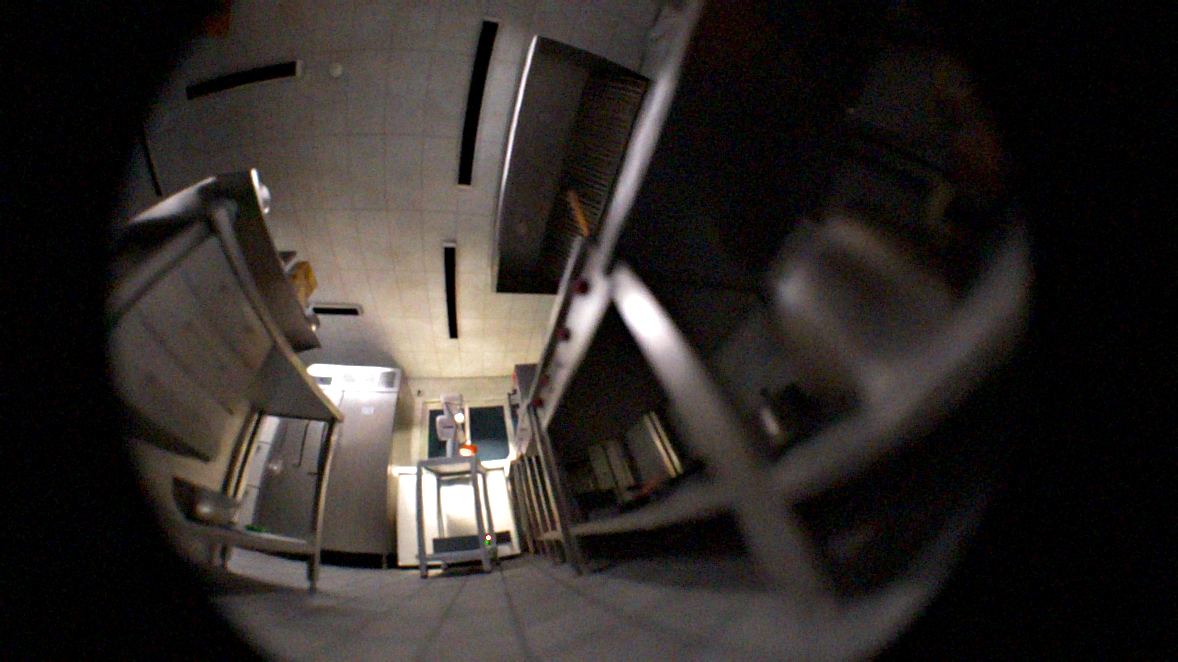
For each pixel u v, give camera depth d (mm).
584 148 1661
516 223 2055
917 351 103
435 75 1124
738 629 123
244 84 503
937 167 185
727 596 205
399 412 2101
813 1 236
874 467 251
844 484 297
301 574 450
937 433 140
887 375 130
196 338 217
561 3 980
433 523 1380
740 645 96
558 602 409
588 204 1886
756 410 559
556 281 2356
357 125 1137
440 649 184
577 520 768
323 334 2105
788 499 163
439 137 1417
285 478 1061
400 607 369
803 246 432
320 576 513
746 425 236
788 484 161
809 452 165
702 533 620
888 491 158
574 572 646
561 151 1741
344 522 1085
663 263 555
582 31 1146
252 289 416
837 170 482
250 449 551
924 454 140
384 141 1289
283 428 1330
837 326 187
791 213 561
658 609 253
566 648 193
